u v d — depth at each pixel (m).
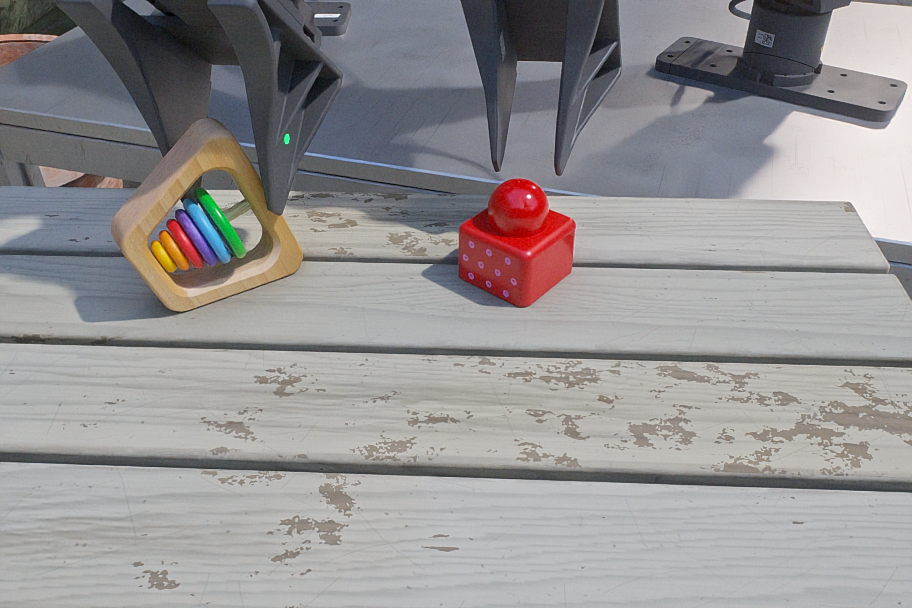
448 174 0.625
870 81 0.721
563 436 0.380
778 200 0.536
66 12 0.382
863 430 0.381
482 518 0.345
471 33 0.456
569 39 0.442
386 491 0.356
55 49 0.824
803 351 0.423
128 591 0.320
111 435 0.383
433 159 0.642
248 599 0.317
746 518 0.343
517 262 0.436
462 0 0.449
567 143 0.468
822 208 0.528
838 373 0.410
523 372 0.413
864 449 0.372
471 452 0.373
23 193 0.552
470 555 0.331
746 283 0.468
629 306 0.453
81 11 0.379
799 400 0.396
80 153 0.728
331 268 0.483
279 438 0.380
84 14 0.381
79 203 0.542
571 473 0.368
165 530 0.342
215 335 0.437
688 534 0.337
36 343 0.444
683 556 0.329
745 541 0.335
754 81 0.724
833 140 0.660
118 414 0.393
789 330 0.436
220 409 0.395
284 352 0.426
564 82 0.450
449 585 0.320
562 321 0.443
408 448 0.375
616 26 0.463
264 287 0.469
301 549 0.334
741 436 0.378
